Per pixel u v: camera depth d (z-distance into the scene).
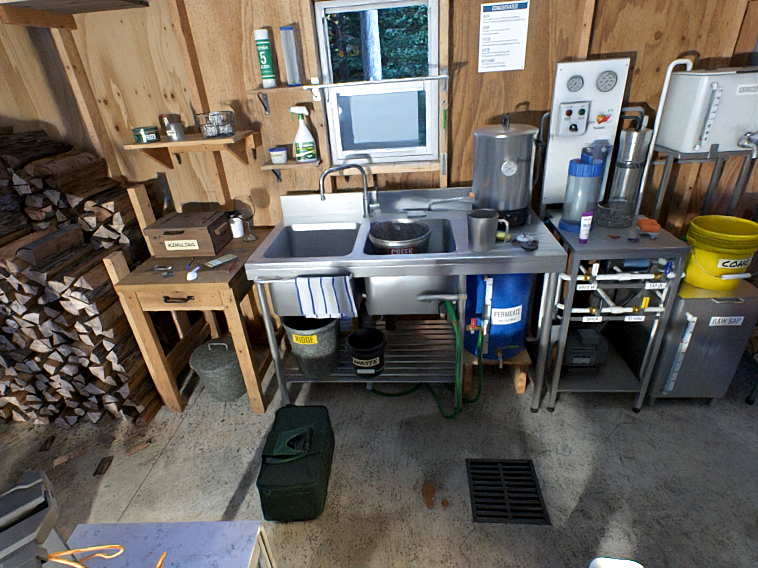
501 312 2.001
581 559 1.489
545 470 1.815
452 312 1.803
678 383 1.985
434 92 2.065
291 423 1.877
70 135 2.332
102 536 1.026
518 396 2.216
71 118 2.287
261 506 1.669
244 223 2.501
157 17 2.022
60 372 2.120
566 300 1.809
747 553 1.470
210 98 2.179
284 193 2.392
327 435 1.854
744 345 1.859
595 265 1.682
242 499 1.792
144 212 2.156
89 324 1.919
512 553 1.523
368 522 1.664
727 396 2.116
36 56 2.150
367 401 2.261
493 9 1.897
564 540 1.551
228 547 0.981
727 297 1.753
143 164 2.378
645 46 1.919
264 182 2.371
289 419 1.889
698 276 1.825
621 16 1.873
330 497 1.772
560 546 1.533
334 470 1.889
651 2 1.840
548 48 1.953
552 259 1.674
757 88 1.629
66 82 2.199
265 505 1.631
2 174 2.006
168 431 2.168
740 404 2.065
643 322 2.081
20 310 1.926
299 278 1.756
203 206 2.470
